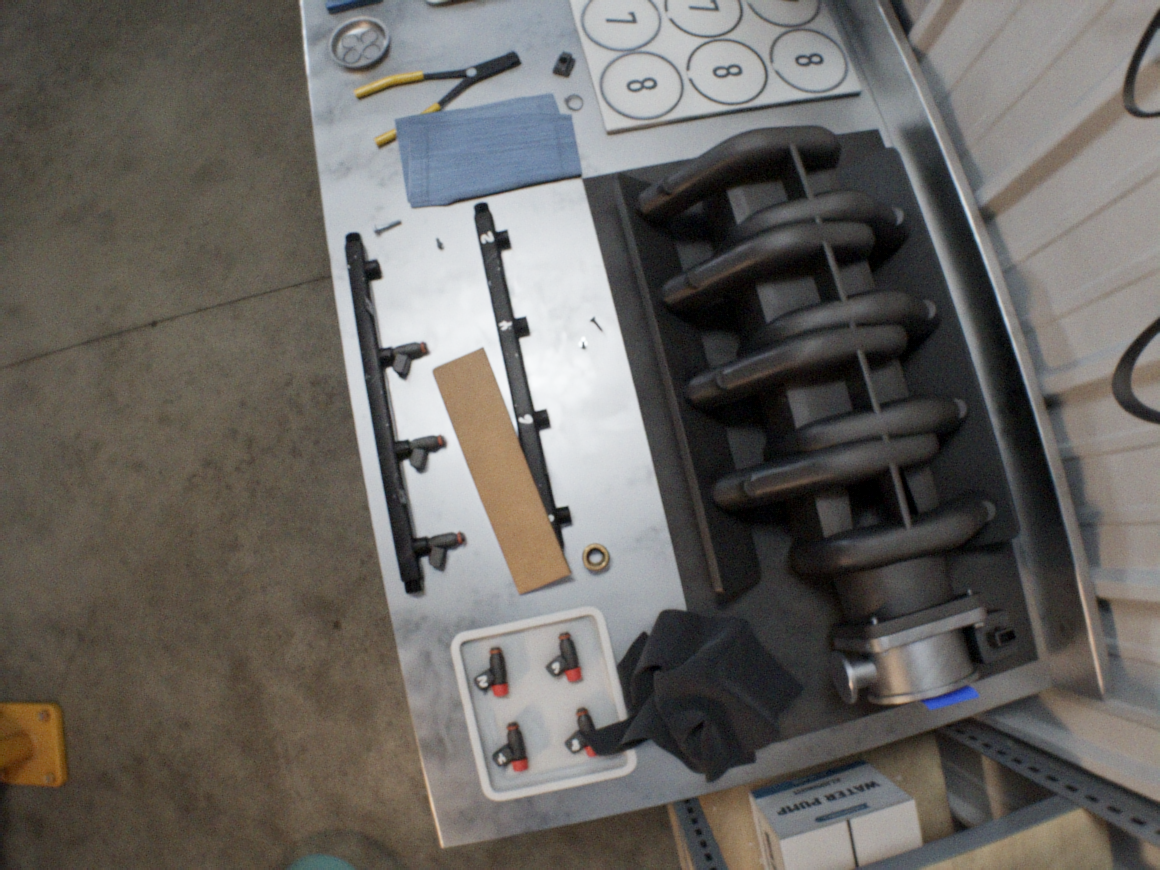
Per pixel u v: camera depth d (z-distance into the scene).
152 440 1.694
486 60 0.839
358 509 1.661
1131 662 0.616
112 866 1.507
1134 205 0.514
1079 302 0.610
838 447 0.604
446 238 0.798
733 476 0.675
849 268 0.673
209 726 1.573
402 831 1.531
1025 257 0.676
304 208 1.796
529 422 0.739
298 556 1.643
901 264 0.746
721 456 0.724
